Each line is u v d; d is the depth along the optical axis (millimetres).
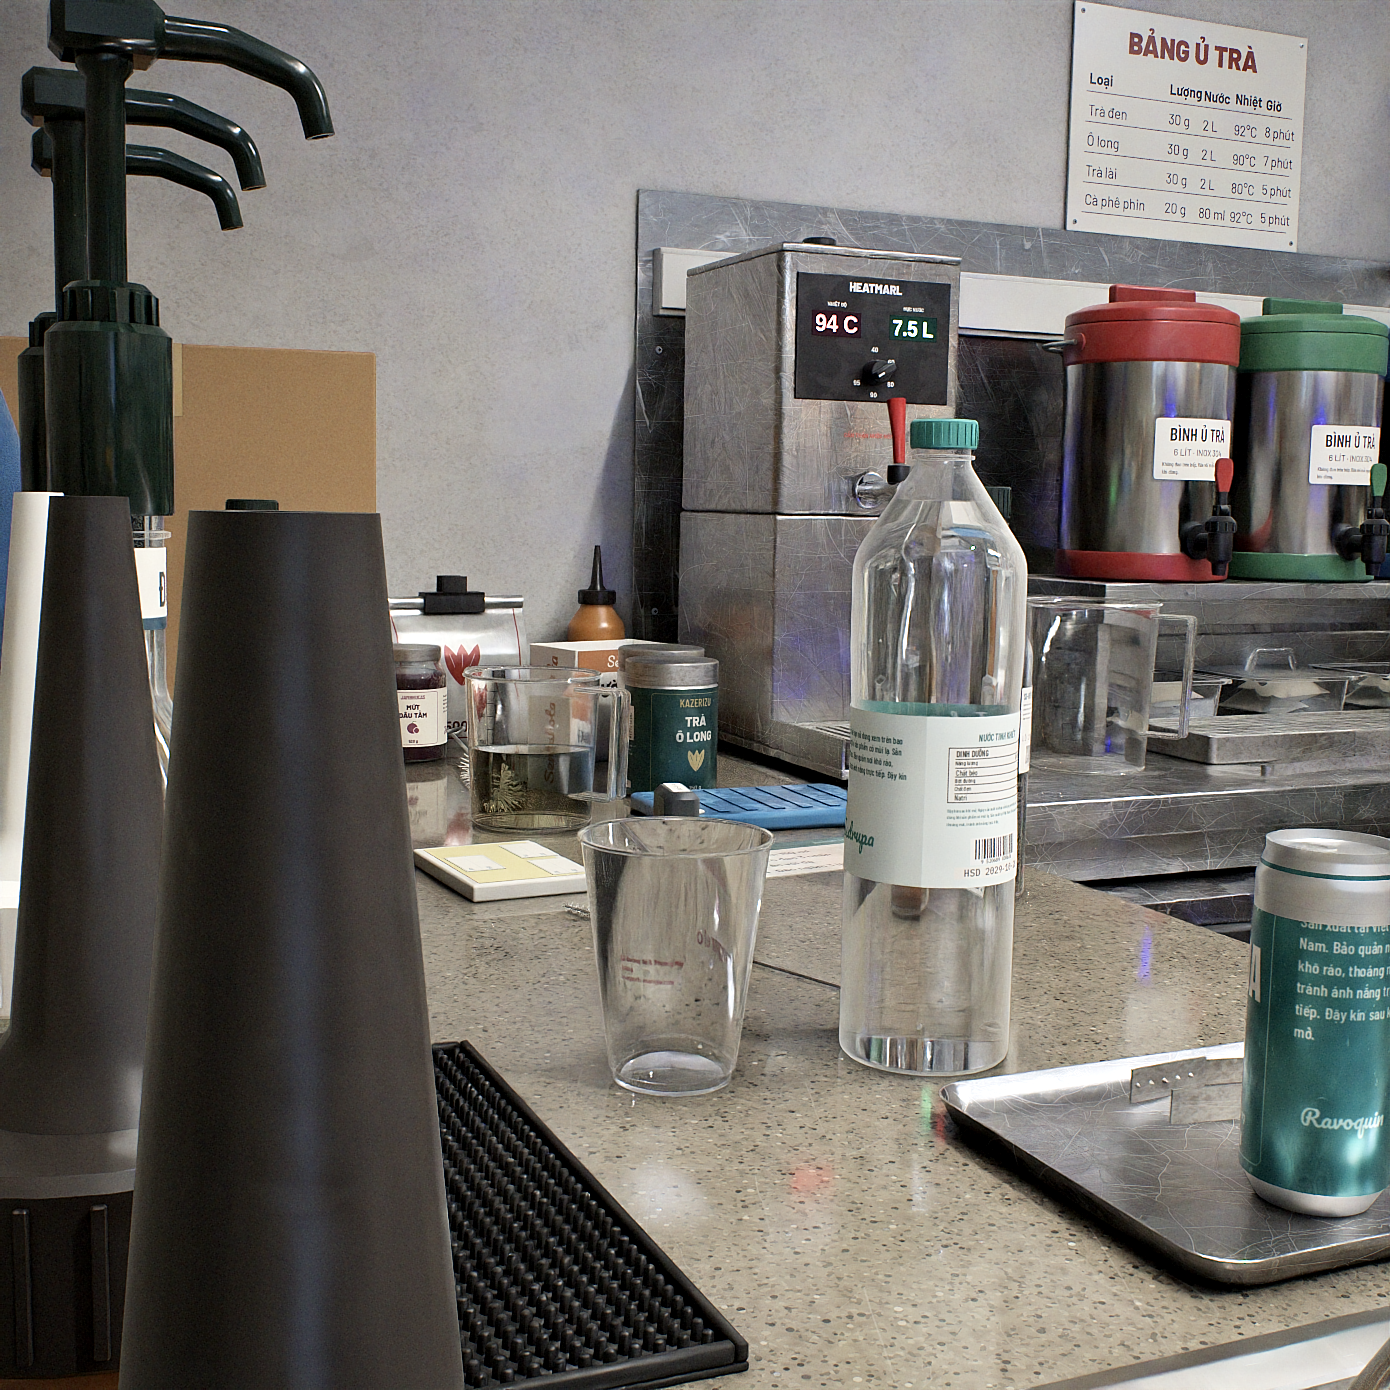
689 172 2081
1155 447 2023
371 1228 57
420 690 1761
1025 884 1264
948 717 812
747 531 1842
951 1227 661
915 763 817
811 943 1084
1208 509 2047
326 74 1898
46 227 1801
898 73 2179
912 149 2198
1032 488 2321
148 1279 57
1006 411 2291
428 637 1875
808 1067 846
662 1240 645
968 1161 728
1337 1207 666
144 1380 58
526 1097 796
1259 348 2134
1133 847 1711
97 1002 143
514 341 2017
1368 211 2508
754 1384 541
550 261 2024
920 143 2202
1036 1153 731
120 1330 132
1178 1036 906
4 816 233
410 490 1987
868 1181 705
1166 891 1697
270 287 1899
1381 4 2476
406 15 1926
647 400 2086
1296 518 2131
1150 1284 616
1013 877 845
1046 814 1616
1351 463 2126
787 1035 896
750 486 1832
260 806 56
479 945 1064
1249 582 2111
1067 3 2266
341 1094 57
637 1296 589
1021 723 1193
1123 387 2029
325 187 1911
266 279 1897
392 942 58
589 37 2013
